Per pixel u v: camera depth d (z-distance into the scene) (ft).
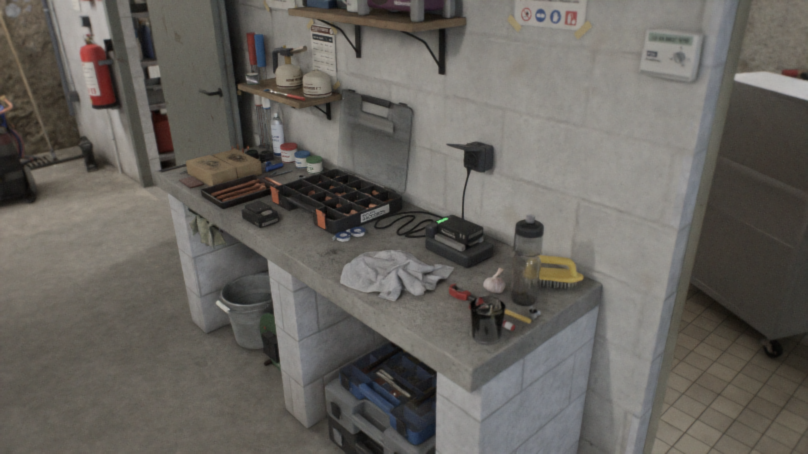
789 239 8.050
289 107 8.719
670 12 4.423
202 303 9.056
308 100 7.374
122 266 11.232
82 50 13.392
